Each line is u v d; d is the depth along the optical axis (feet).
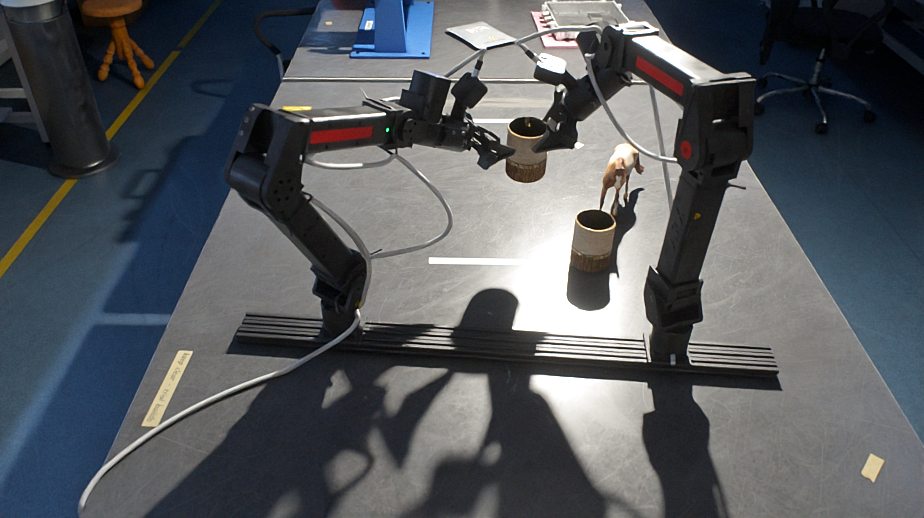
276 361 3.901
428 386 3.770
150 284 8.784
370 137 3.449
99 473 3.288
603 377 3.832
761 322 4.186
